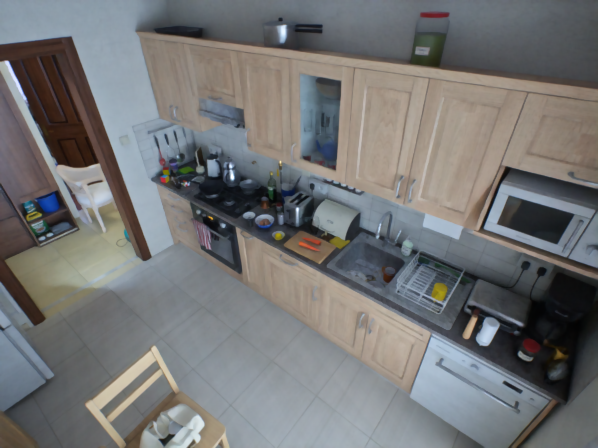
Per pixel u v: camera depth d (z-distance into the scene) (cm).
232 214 286.7
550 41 146.7
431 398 223.0
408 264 233.7
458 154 161.5
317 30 196.6
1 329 225.0
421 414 238.9
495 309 186.5
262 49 204.7
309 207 271.3
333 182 259.8
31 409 246.6
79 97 269.2
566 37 142.9
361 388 254.8
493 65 163.9
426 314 199.0
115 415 177.7
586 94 121.5
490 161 153.7
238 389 255.8
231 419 238.5
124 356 280.1
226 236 291.9
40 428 236.0
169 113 302.1
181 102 290.1
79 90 266.5
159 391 255.7
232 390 255.3
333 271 229.8
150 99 313.4
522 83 131.3
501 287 202.8
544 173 142.3
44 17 234.2
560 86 124.2
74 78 261.0
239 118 258.7
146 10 282.9
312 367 269.2
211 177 334.0
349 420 236.5
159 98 309.9
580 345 174.2
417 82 157.8
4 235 369.8
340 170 212.6
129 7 272.3
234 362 273.9
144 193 344.3
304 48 223.9
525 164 145.3
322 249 245.2
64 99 422.6
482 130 149.9
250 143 256.6
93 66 267.9
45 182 374.7
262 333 295.9
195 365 272.4
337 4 198.3
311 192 287.0
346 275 225.9
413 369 222.7
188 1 274.8
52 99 420.2
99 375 267.0
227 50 226.3
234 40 259.0
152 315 313.9
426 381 218.1
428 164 174.2
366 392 252.2
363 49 201.1
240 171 338.7
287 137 228.6
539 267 190.5
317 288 249.8
